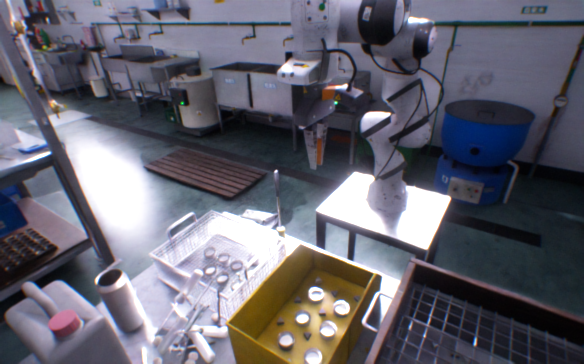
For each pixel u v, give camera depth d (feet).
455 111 8.088
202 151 12.487
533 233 7.519
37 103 5.299
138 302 2.593
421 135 3.503
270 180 10.244
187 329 2.434
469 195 8.254
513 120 7.374
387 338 1.937
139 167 11.473
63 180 6.281
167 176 10.784
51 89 21.749
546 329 1.998
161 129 14.843
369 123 3.782
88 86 20.420
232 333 2.085
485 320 2.179
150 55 16.938
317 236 4.526
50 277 6.956
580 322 1.863
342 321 2.577
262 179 10.323
